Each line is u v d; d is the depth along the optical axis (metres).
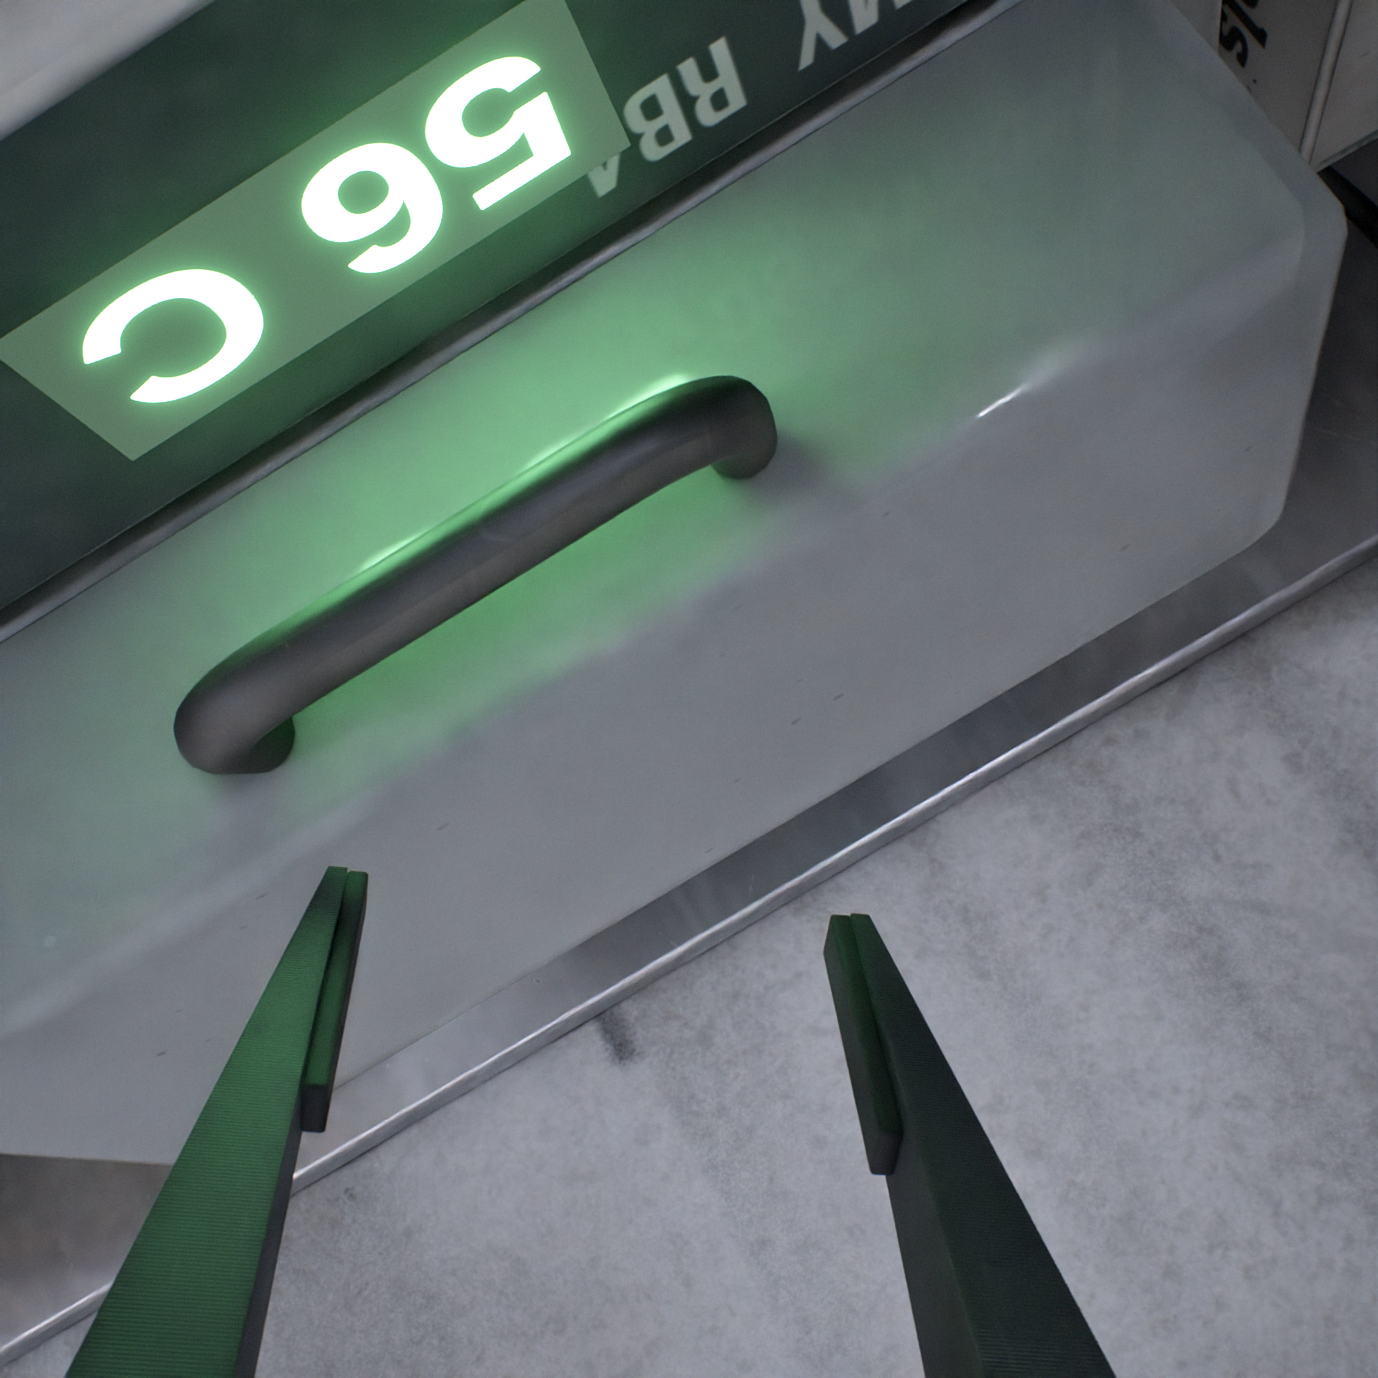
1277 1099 0.392
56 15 0.143
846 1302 0.403
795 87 0.189
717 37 0.176
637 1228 0.419
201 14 0.144
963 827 0.425
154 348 0.175
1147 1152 0.396
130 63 0.145
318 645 0.162
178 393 0.182
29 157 0.148
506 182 0.179
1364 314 0.420
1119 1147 0.397
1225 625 0.409
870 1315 0.401
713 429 0.162
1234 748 0.415
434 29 0.158
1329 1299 0.379
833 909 0.428
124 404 0.180
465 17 0.158
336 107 0.160
